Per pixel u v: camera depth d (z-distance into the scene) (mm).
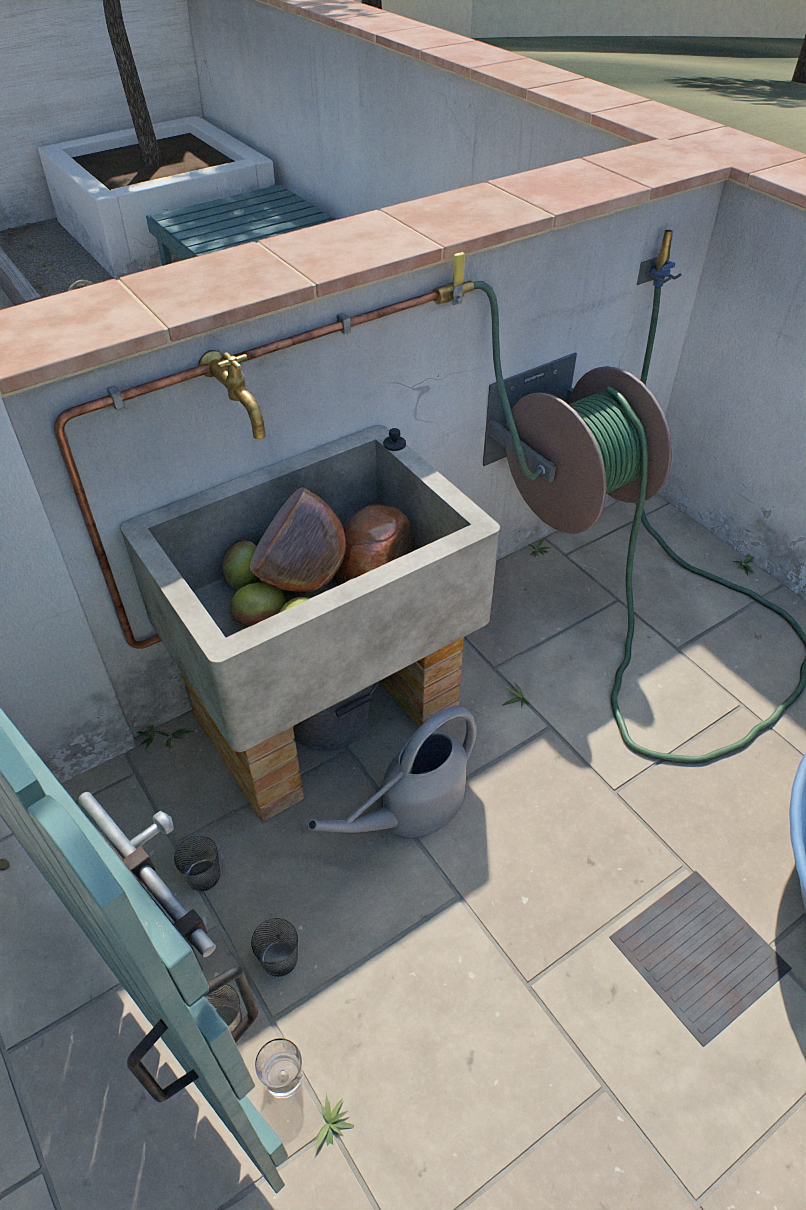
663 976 1668
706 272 2230
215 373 1526
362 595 1524
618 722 2087
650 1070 1551
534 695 2160
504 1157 1454
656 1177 1431
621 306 2134
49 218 4283
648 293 2164
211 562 1800
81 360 1397
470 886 1804
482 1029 1603
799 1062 1558
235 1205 1403
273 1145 1213
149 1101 1512
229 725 1544
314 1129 1483
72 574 1673
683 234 2101
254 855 1852
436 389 1940
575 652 2261
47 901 1774
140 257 3774
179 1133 1477
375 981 1665
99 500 1605
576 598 2402
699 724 2098
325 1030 1601
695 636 2302
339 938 1725
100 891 572
